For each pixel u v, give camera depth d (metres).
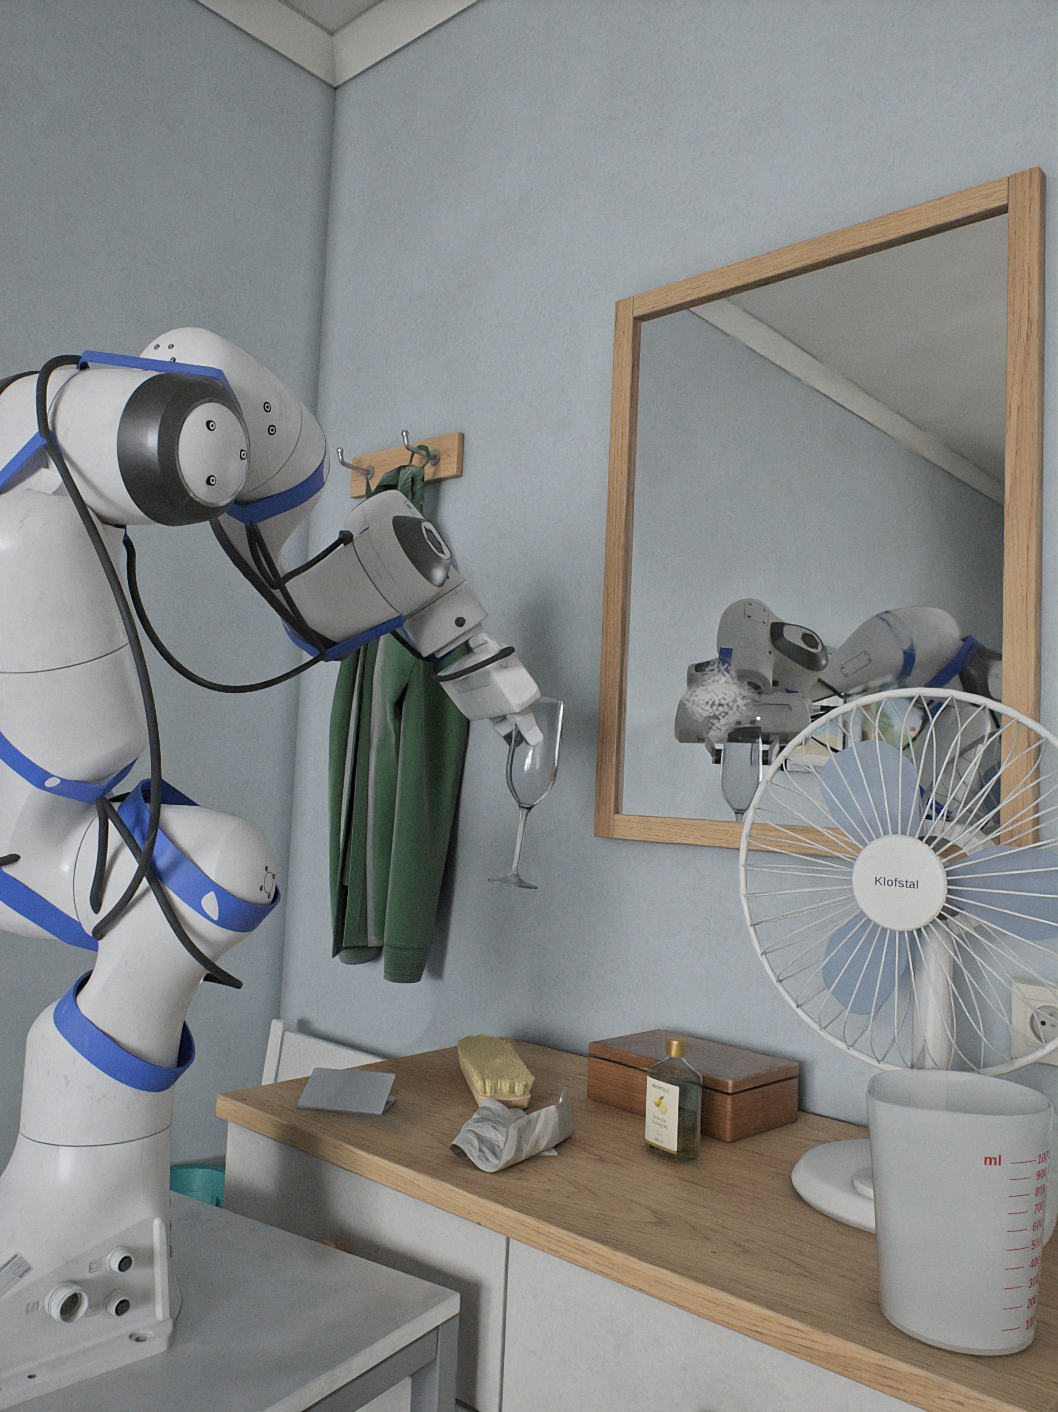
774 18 1.433
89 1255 0.782
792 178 1.395
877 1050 1.226
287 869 1.959
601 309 1.587
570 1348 0.886
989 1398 0.669
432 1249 0.996
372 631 1.144
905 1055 1.205
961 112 1.255
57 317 1.664
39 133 1.648
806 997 1.288
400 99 1.937
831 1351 0.735
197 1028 1.821
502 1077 1.219
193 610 1.828
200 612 1.837
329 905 1.877
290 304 1.983
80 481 0.757
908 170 1.291
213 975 0.904
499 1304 0.939
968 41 1.256
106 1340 0.787
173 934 0.810
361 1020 1.799
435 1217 0.997
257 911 0.830
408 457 1.816
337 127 2.055
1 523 0.718
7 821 0.803
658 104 1.550
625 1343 0.852
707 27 1.504
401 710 1.635
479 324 1.754
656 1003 1.424
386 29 1.940
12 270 1.615
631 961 1.456
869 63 1.337
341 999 1.836
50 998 1.640
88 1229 0.787
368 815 1.640
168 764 1.789
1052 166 1.182
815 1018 1.278
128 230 1.752
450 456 1.749
